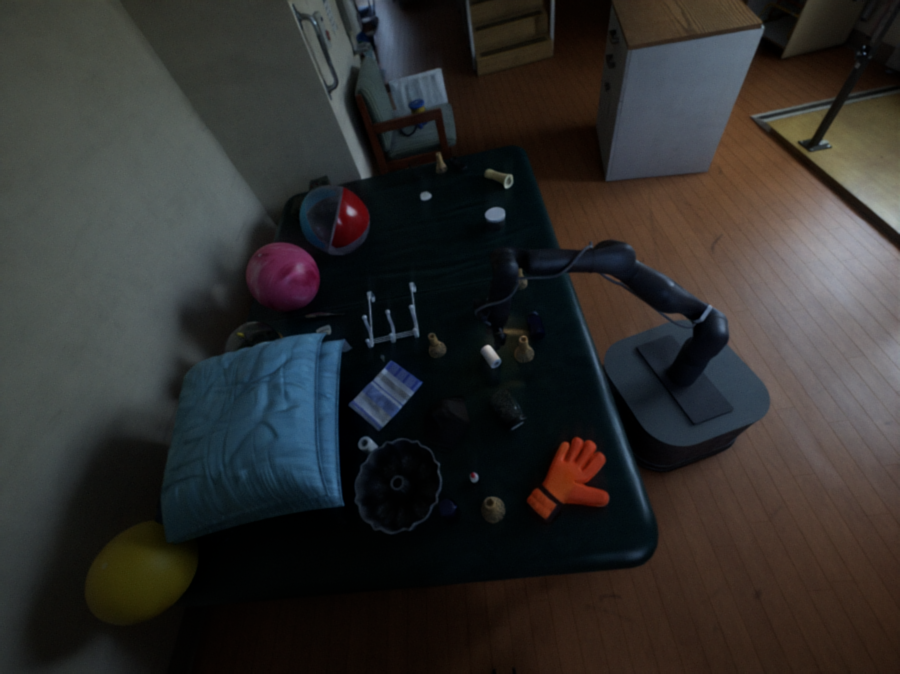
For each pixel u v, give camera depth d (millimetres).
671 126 2234
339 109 2111
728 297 1874
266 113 1998
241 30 1712
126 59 1593
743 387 1320
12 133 1145
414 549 1043
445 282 1614
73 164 1308
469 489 1107
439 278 1636
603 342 1868
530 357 1321
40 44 1265
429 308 1547
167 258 1635
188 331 1683
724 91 2054
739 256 2002
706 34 1866
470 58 4305
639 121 2234
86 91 1397
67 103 1322
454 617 1351
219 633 1470
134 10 1633
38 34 1264
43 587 1043
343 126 2133
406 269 1719
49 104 1263
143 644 1279
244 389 1027
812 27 2838
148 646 1294
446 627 1339
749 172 2350
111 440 1284
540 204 1795
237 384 1042
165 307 1584
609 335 1884
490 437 1186
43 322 1145
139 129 1600
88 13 1456
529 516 1034
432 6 5797
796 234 2010
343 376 1435
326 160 2224
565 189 2613
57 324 1181
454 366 1364
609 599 1294
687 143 2301
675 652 1187
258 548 1129
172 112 1801
